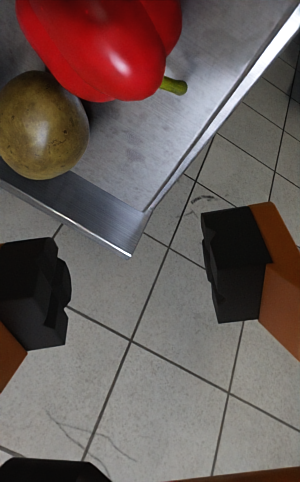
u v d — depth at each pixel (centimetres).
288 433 45.6
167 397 41.4
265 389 47.2
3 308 6.1
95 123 28.9
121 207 46.9
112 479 35.4
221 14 19.4
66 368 38.3
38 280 6.2
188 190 58.3
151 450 38.0
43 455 34.0
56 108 22.6
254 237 6.1
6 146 23.8
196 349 45.7
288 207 67.3
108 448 36.5
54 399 36.5
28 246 6.8
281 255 5.7
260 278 6.0
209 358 45.9
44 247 6.8
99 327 41.9
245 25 19.4
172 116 25.6
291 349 6.3
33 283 6.1
